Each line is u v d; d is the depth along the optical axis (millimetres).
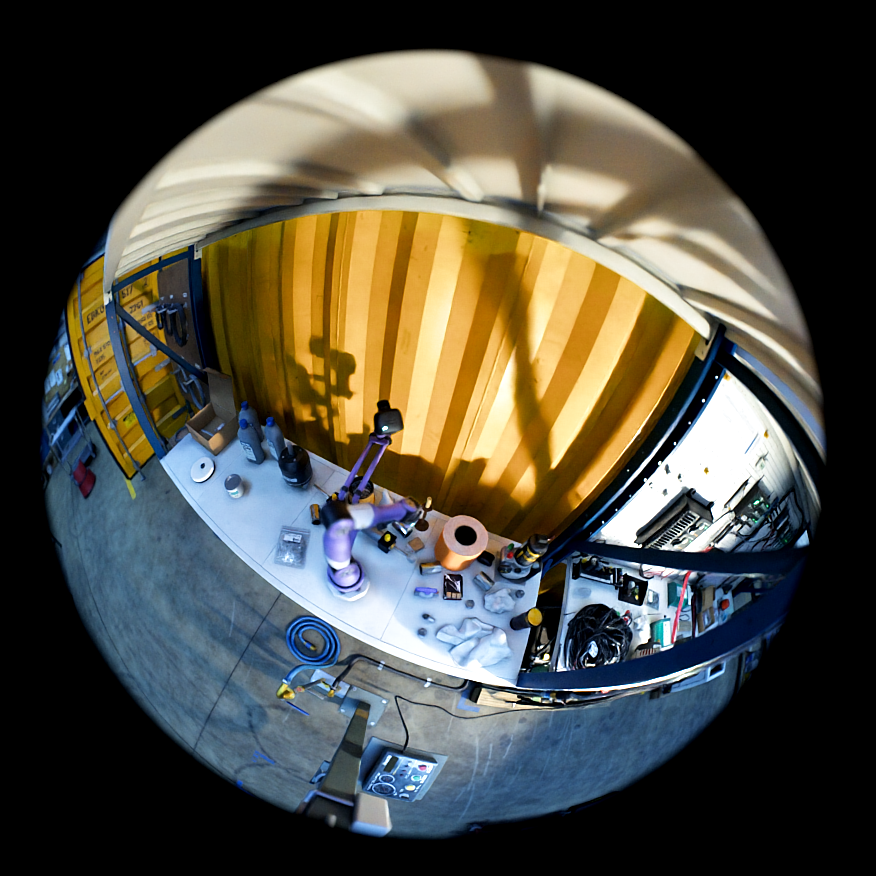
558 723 847
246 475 971
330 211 425
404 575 841
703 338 312
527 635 718
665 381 506
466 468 988
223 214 314
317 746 588
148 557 1007
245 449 963
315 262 688
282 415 1287
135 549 959
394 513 595
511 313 592
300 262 678
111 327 291
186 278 723
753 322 91
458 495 1111
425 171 243
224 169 77
